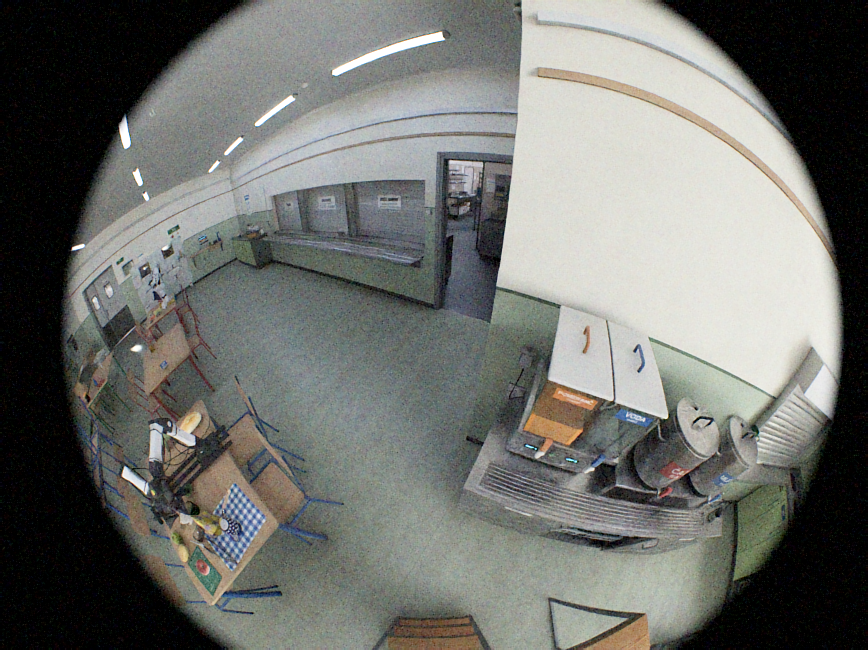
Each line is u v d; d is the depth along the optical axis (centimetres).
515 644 52.2
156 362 126.5
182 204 296.1
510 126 166.3
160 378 114.0
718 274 48.5
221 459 78.3
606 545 93.1
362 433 185.0
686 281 58.2
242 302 342.1
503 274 95.1
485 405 149.7
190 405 162.2
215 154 219.2
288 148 277.6
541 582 91.6
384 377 236.8
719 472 44.3
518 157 65.9
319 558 96.2
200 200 347.8
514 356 116.6
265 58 51.1
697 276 54.6
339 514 127.2
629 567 83.0
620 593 66.9
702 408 57.6
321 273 420.2
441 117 183.8
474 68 135.7
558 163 61.3
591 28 20.5
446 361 259.7
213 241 438.2
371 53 95.4
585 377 55.6
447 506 142.2
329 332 287.8
